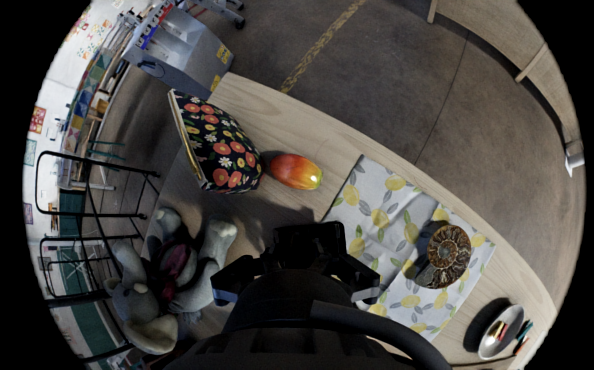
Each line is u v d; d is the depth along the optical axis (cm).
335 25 118.5
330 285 9.2
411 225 24.9
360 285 13.5
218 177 20.8
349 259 17.1
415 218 24.8
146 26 63.4
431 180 24.7
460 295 21.3
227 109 35.6
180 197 37.1
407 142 99.3
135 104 191.2
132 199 166.9
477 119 86.8
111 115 226.5
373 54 108.7
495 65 80.7
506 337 15.0
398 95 102.5
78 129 100.3
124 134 191.3
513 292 17.5
